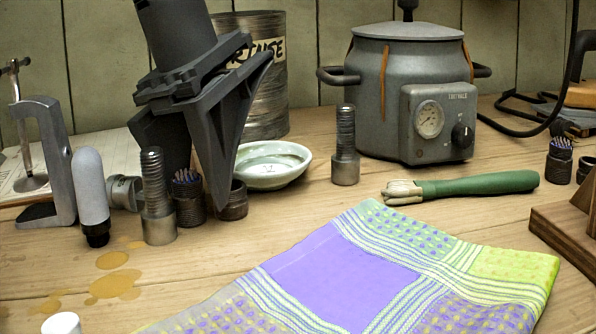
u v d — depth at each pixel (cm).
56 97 69.7
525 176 43.8
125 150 59.0
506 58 85.6
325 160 54.6
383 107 51.4
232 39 39.7
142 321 29.7
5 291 32.2
